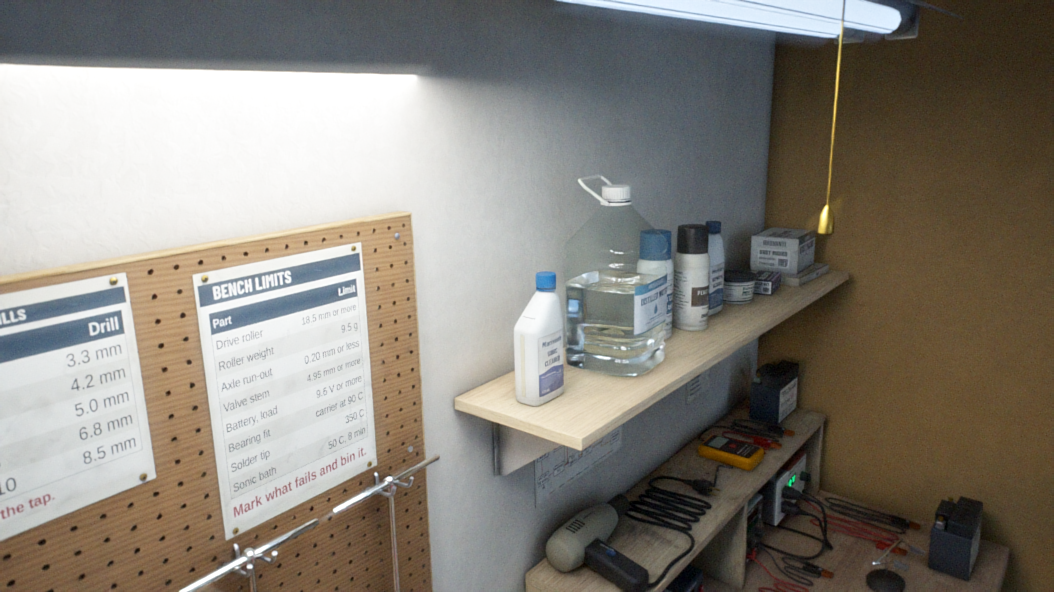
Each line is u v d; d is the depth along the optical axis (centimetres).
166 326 74.7
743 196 189.6
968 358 178.5
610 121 137.3
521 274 122.3
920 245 180.1
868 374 193.7
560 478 139.2
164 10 73.0
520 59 115.2
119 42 70.3
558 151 125.9
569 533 133.0
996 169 167.7
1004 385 175.0
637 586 125.1
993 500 181.4
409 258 98.9
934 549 168.3
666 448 173.4
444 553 116.1
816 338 200.4
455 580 119.1
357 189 93.8
